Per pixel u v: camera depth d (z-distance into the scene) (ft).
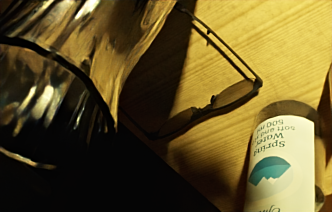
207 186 1.661
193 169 1.611
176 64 1.301
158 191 2.616
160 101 1.416
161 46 1.269
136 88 1.401
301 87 1.255
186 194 2.410
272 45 1.183
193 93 1.363
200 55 1.260
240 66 1.254
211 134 1.467
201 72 1.301
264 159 1.147
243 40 1.194
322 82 1.226
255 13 1.130
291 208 1.005
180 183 2.519
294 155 1.119
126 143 3.339
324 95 1.255
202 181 1.647
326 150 1.401
